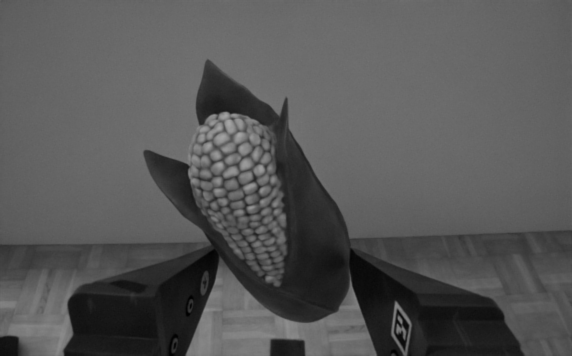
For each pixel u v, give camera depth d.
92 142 0.382
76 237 0.492
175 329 0.149
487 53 0.341
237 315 0.459
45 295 0.456
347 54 0.333
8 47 0.303
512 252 0.541
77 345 0.127
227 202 0.152
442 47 0.334
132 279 0.135
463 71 0.353
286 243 0.167
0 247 0.492
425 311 0.127
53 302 0.451
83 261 0.489
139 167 0.411
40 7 0.283
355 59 0.337
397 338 0.145
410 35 0.324
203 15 0.299
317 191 0.182
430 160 0.437
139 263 0.493
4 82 0.325
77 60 0.317
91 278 0.475
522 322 0.474
